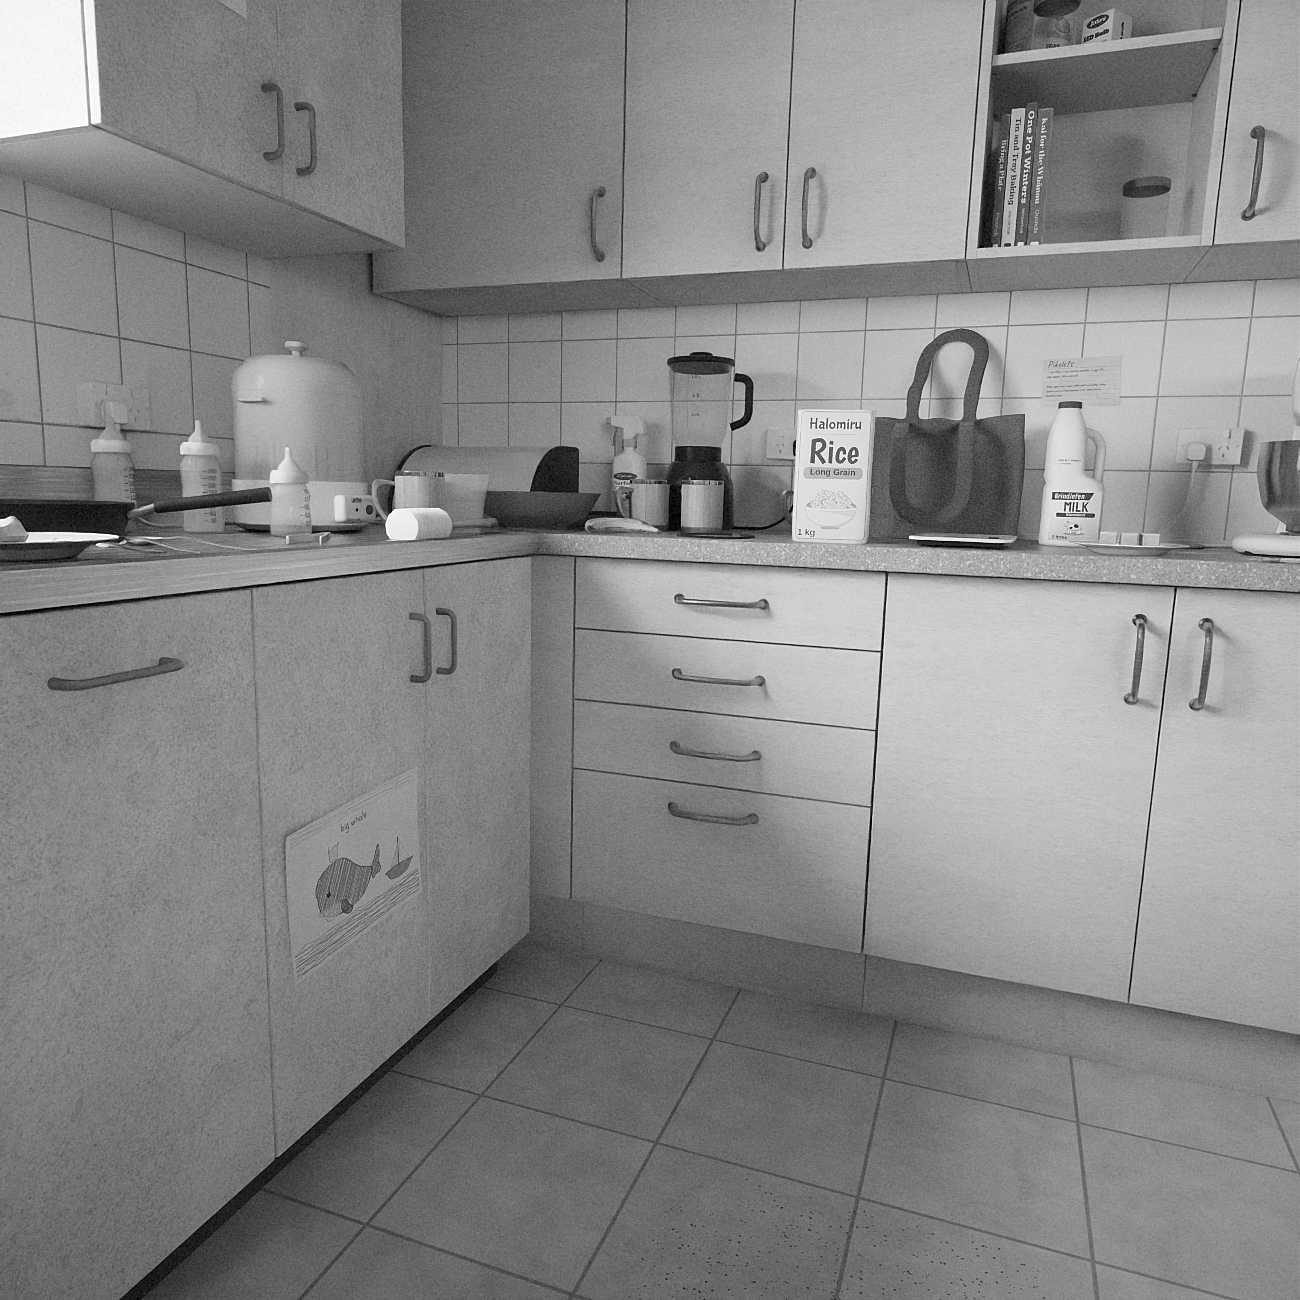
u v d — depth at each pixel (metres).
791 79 1.847
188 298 1.748
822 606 1.707
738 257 1.923
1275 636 1.470
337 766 1.321
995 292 2.053
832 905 1.781
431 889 1.575
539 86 2.016
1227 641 1.493
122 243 1.612
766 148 1.874
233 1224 1.292
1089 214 1.950
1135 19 1.875
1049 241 1.982
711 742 1.818
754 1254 1.263
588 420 2.420
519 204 2.069
